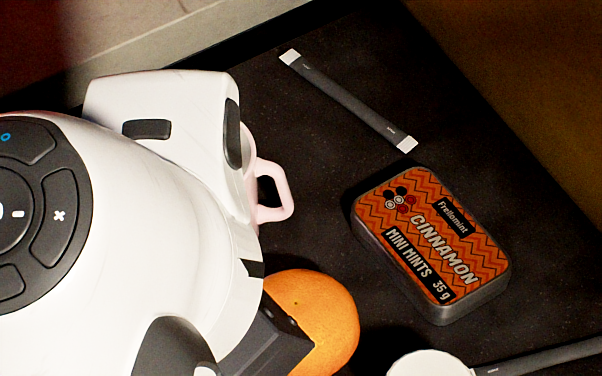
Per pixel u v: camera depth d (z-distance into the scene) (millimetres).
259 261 664
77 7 1044
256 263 657
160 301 557
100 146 530
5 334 508
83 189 512
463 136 1002
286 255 951
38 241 506
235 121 675
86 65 1020
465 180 982
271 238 958
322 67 1037
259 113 1015
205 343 581
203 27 1055
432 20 1045
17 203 513
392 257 924
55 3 1046
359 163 991
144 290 542
